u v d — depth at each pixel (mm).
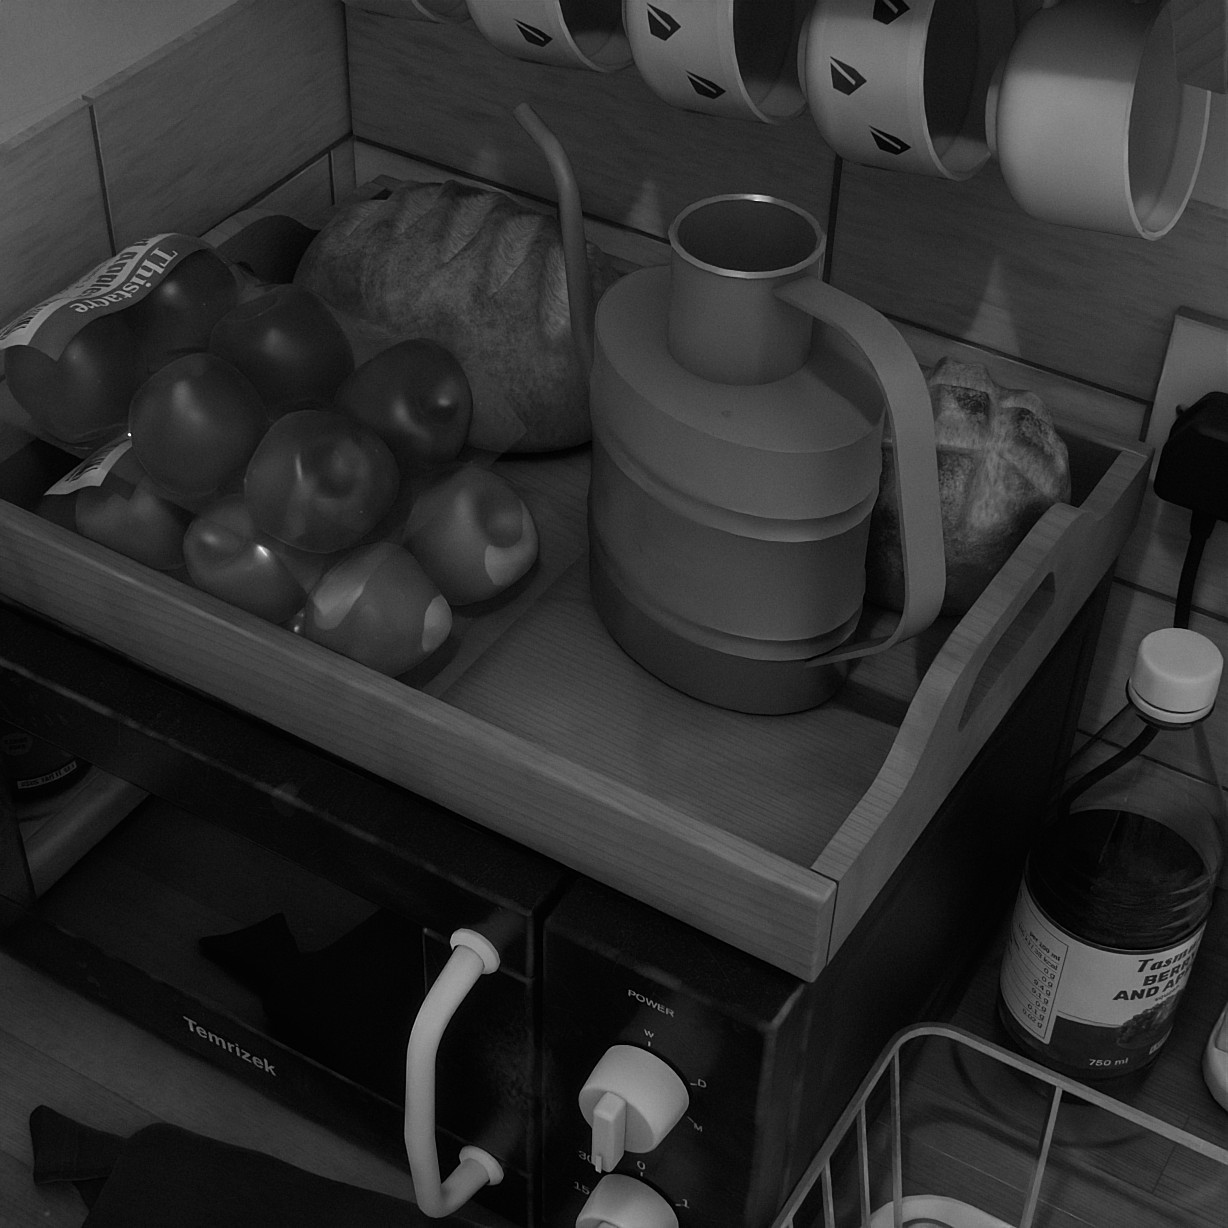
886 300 972
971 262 937
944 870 873
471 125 1039
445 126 1048
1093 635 973
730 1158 789
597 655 853
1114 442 903
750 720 828
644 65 839
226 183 1011
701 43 815
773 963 745
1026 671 848
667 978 746
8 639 864
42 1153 933
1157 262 889
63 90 900
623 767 807
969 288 945
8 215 890
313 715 809
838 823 789
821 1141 854
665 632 822
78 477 860
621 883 766
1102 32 755
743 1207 805
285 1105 966
